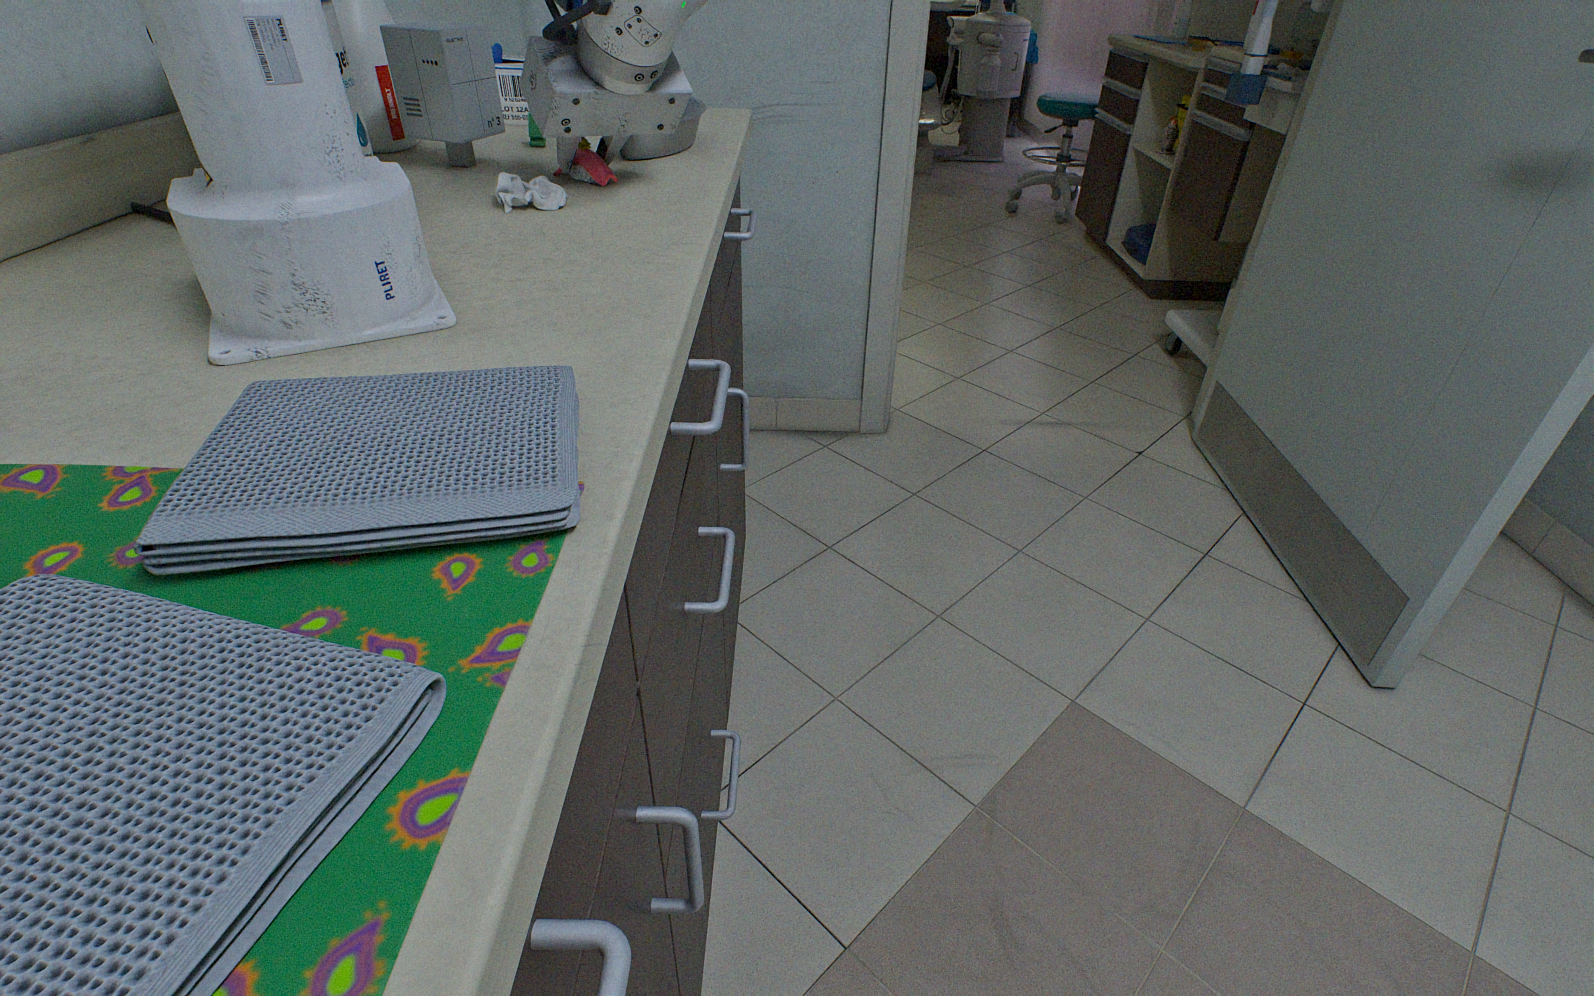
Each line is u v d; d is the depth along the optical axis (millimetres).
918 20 1614
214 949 180
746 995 993
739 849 1155
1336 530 1564
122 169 647
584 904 363
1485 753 1344
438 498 312
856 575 1674
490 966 193
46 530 313
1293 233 1753
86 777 205
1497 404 1209
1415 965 1053
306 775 207
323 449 336
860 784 1254
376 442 342
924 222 3877
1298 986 1025
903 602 1610
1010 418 2264
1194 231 2958
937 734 1339
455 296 532
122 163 647
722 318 994
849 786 1250
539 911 295
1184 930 1079
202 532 285
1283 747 1339
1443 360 1317
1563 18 1137
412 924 194
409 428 354
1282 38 2799
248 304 439
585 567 307
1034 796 1245
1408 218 1410
